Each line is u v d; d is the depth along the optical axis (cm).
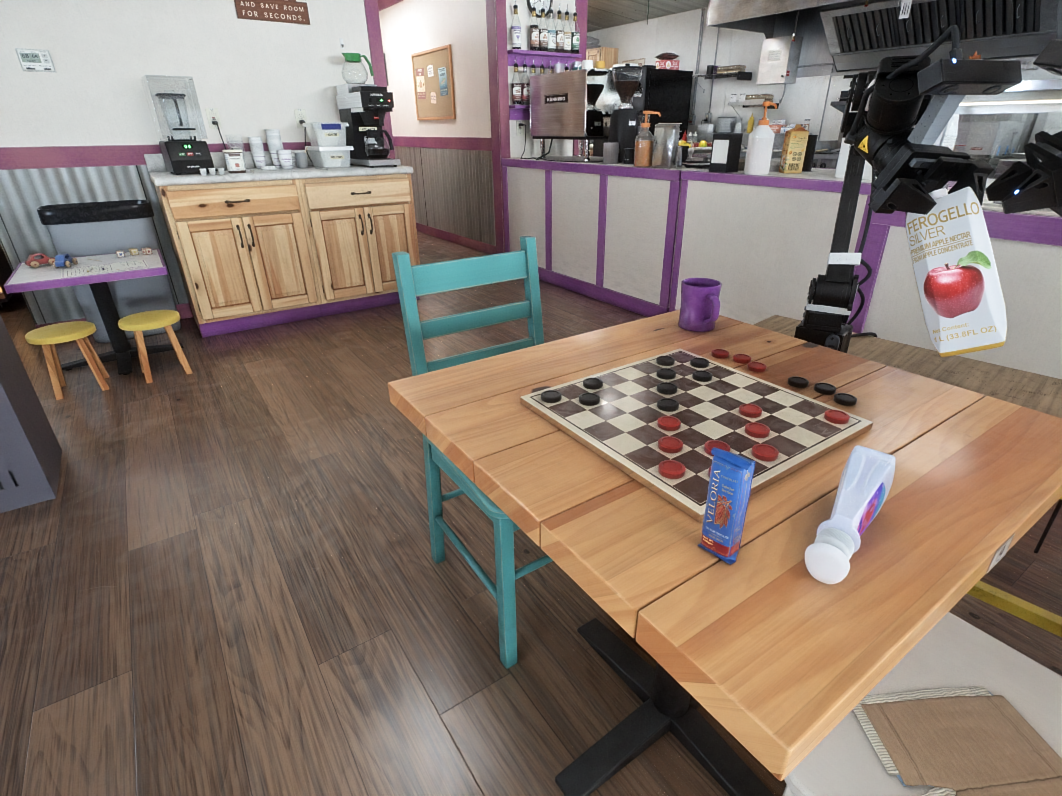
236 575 156.5
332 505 185.3
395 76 628.2
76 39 297.5
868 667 43.8
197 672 128.6
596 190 378.5
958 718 69.1
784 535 58.0
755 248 289.1
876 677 45.2
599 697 122.2
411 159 649.5
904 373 95.8
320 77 367.6
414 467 205.9
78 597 149.5
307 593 150.3
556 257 435.7
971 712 69.8
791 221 269.3
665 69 647.2
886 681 74.7
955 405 84.7
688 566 54.0
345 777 107.5
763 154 279.0
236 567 159.4
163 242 351.0
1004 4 408.0
